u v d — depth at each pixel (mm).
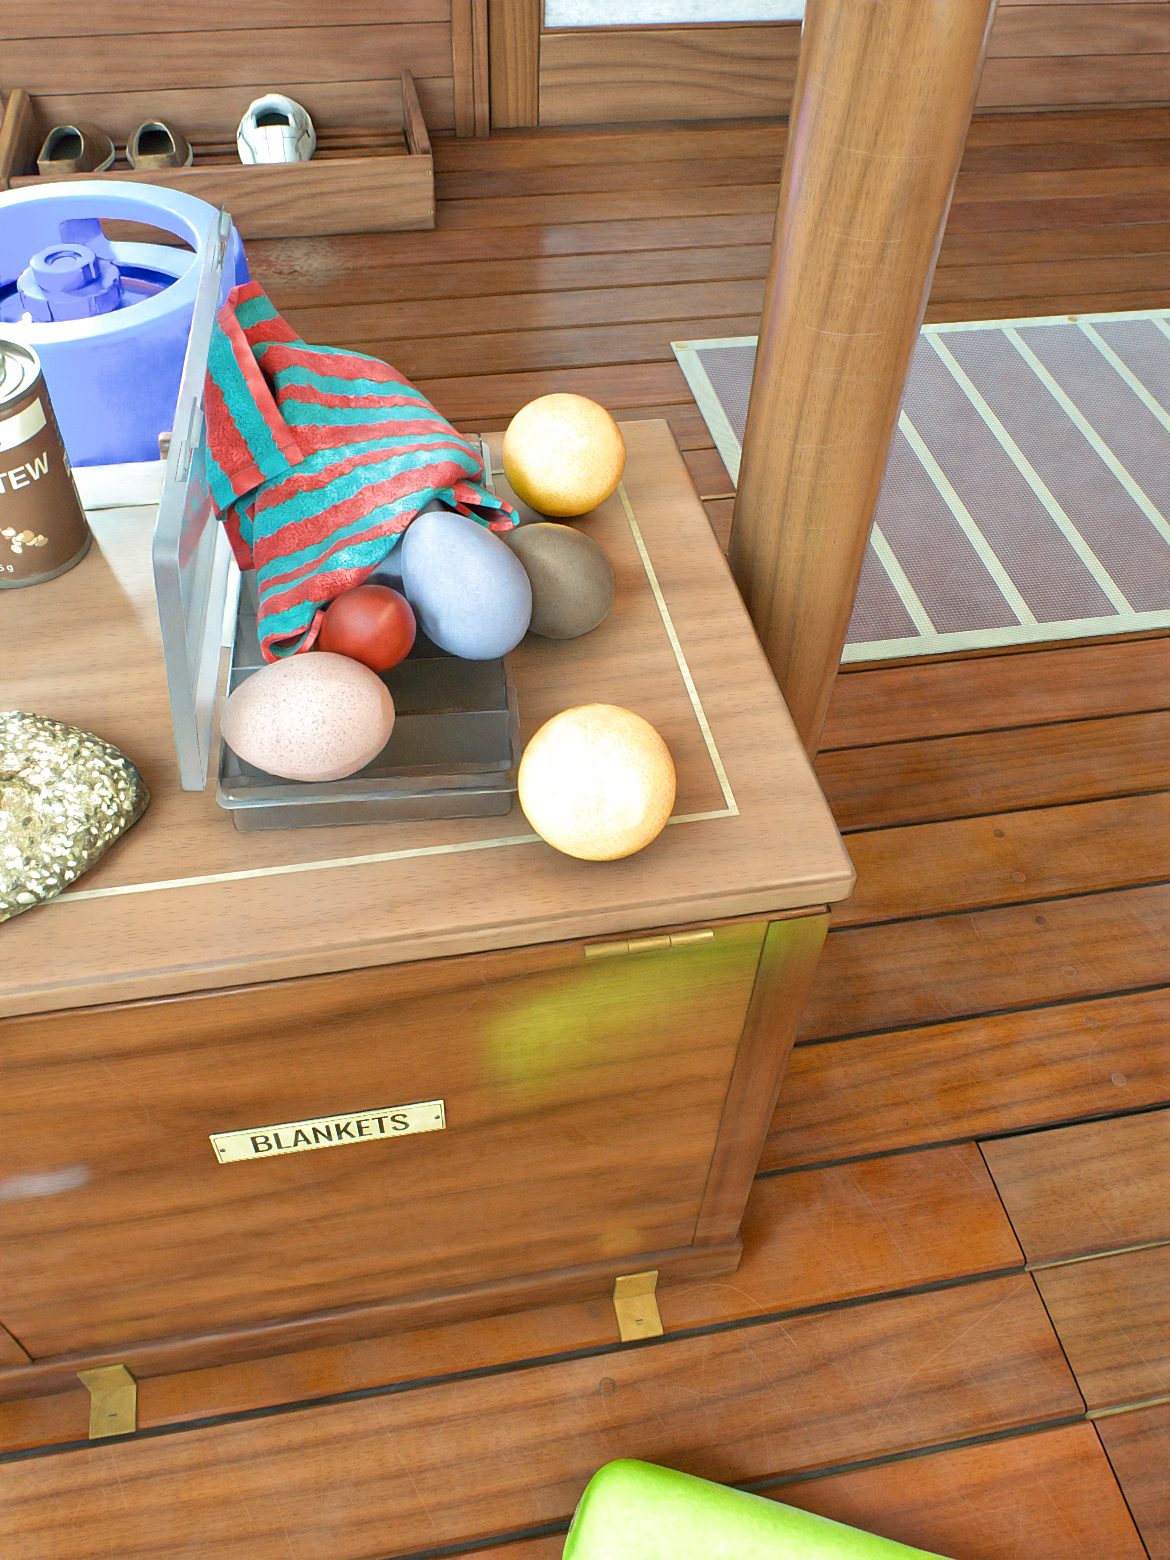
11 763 591
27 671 692
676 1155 809
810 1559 776
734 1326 946
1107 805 1289
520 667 706
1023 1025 1117
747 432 822
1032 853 1245
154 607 729
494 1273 896
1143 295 1997
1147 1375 926
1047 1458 886
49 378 971
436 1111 705
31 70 2099
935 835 1256
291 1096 669
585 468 746
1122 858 1244
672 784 590
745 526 855
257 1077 649
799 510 817
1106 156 2346
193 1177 713
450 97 2256
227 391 621
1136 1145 1045
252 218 1993
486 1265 882
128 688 686
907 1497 868
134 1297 815
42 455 697
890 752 1329
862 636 1440
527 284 1954
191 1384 901
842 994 1133
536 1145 762
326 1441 880
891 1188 1014
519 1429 889
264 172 1945
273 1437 880
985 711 1373
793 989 681
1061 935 1182
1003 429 1726
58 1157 670
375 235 2052
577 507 766
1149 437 1726
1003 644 1441
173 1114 660
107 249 1177
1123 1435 898
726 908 616
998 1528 856
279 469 634
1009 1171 1027
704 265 2012
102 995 574
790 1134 1043
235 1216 758
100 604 730
